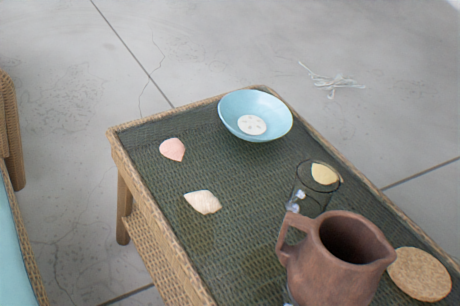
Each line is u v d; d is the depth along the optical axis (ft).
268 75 6.661
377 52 7.062
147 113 6.080
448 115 6.009
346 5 8.119
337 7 8.070
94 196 5.086
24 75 6.702
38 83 6.563
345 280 2.355
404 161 5.430
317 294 2.486
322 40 7.315
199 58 6.981
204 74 6.689
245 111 3.938
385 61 6.890
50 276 4.394
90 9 8.081
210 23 7.712
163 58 6.987
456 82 6.511
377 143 5.648
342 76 6.573
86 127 5.893
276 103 3.860
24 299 3.041
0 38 7.424
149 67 6.823
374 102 6.209
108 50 7.154
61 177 5.289
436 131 5.794
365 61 6.894
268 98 3.905
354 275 2.317
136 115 6.053
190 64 6.870
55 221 4.850
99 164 5.430
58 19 7.842
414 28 7.554
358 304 2.434
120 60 6.958
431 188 5.134
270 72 6.712
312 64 6.848
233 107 3.928
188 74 6.692
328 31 7.506
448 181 5.205
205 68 6.795
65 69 6.802
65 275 4.400
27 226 4.807
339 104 6.184
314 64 6.848
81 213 4.922
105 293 4.266
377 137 5.724
